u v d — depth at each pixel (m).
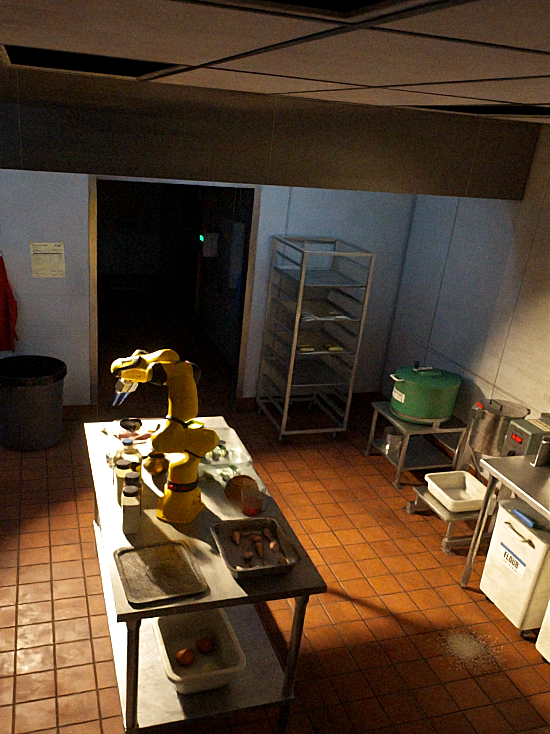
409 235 5.530
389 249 5.542
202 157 3.533
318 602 3.510
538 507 3.044
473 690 3.029
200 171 3.561
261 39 1.393
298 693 2.929
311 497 4.519
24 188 4.516
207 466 3.116
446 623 3.439
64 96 3.219
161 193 9.759
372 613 3.464
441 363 5.161
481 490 4.197
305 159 3.703
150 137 3.414
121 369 3.004
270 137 3.595
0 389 4.587
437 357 5.210
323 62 1.731
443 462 4.880
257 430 5.452
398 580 3.743
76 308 4.969
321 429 5.257
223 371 6.698
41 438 4.788
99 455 3.129
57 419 4.845
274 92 3.253
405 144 3.841
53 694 2.815
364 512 4.394
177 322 8.201
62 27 1.481
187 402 2.648
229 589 2.300
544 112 3.112
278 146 3.629
